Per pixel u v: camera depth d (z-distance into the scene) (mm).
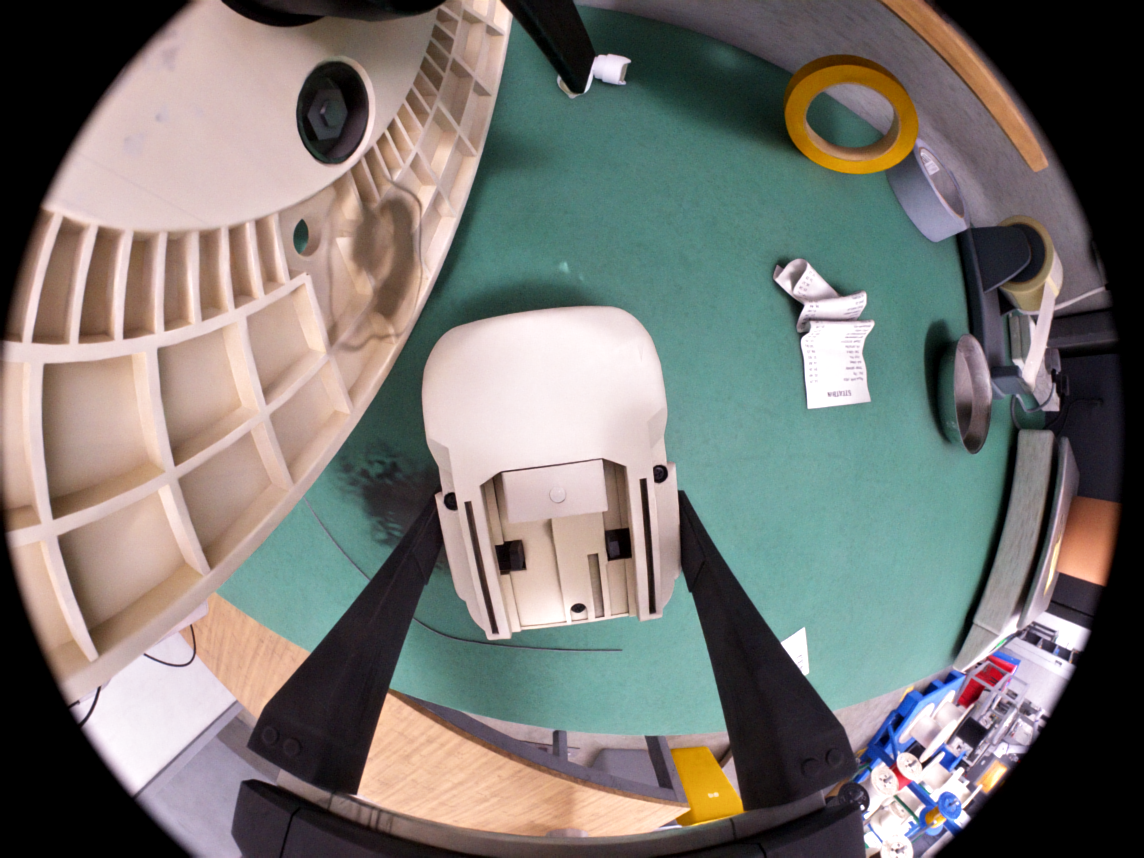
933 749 683
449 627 179
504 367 97
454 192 117
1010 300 138
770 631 68
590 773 401
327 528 176
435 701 181
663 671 184
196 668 506
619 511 118
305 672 52
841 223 179
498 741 385
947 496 189
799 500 183
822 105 175
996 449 192
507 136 172
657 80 172
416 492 176
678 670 184
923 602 192
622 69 154
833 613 187
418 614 179
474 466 97
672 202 176
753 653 63
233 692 344
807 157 177
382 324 97
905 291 182
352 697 54
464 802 360
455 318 175
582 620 120
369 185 64
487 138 171
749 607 76
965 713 697
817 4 80
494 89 97
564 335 97
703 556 97
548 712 183
